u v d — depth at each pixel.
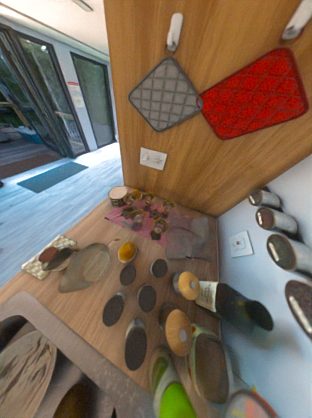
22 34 1.142
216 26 0.200
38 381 0.265
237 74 0.219
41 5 0.787
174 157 0.420
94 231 0.447
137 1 0.215
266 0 0.169
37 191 1.435
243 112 0.250
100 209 0.533
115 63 0.295
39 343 0.301
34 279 0.320
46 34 1.241
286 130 0.255
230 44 0.207
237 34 0.197
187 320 0.223
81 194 1.479
